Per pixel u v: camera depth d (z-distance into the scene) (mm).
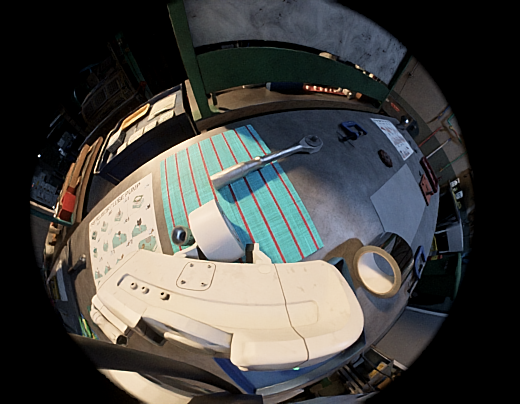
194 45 103
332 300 50
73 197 217
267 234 195
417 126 695
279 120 281
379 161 253
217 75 187
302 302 57
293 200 211
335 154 249
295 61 185
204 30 75
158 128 328
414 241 175
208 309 54
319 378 88
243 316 51
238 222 201
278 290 66
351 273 172
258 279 76
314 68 207
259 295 63
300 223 199
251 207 208
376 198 214
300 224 199
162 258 90
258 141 252
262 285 71
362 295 155
